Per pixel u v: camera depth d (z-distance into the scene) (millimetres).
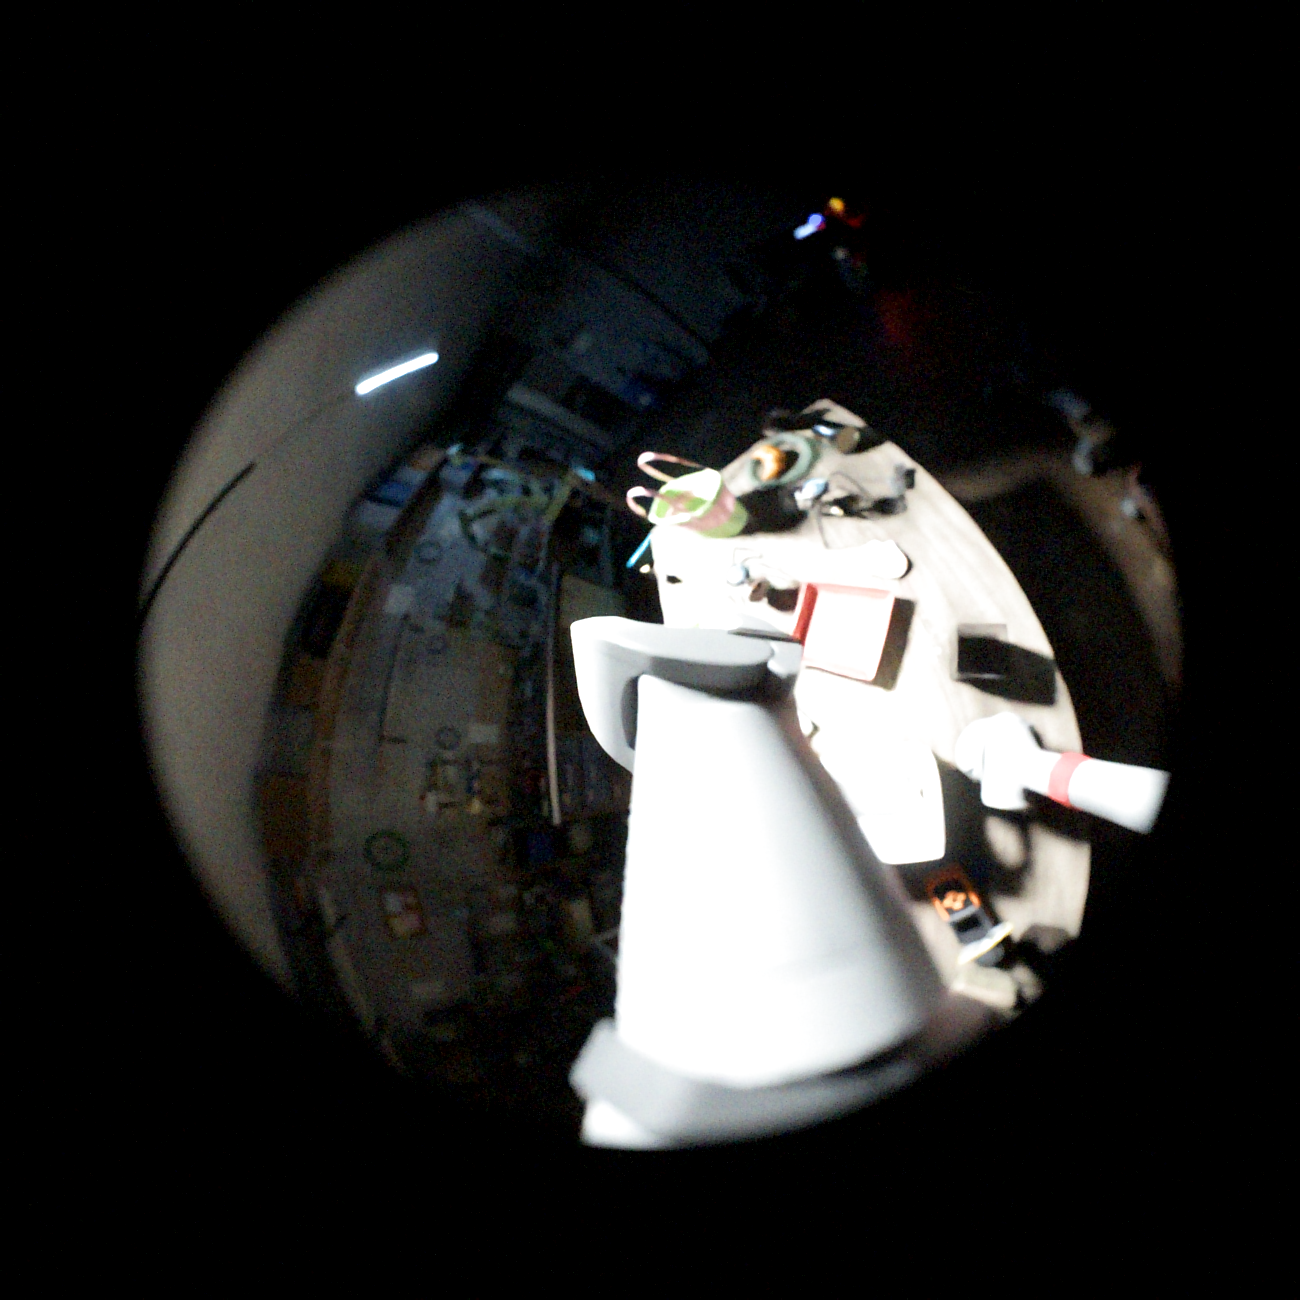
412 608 1506
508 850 1274
